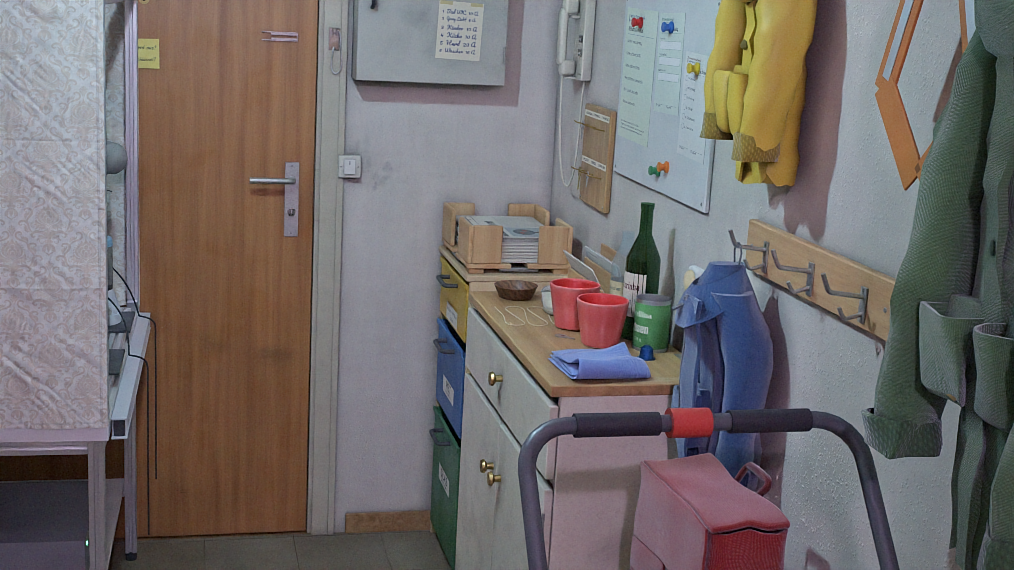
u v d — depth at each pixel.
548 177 3.659
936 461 1.757
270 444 3.652
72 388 2.439
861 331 1.957
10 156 2.322
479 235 3.251
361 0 3.322
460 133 3.573
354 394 3.673
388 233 3.590
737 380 2.184
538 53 3.572
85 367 2.438
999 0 1.280
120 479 3.461
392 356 3.673
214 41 3.372
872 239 1.926
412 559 3.605
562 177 3.393
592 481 2.426
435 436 3.523
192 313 3.519
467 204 3.584
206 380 3.569
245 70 3.406
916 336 1.469
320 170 3.497
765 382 2.200
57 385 2.430
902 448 1.489
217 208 3.470
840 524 2.018
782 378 2.220
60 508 2.995
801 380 2.150
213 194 3.460
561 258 3.314
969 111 1.401
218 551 3.586
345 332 3.626
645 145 2.862
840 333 2.021
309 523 3.730
